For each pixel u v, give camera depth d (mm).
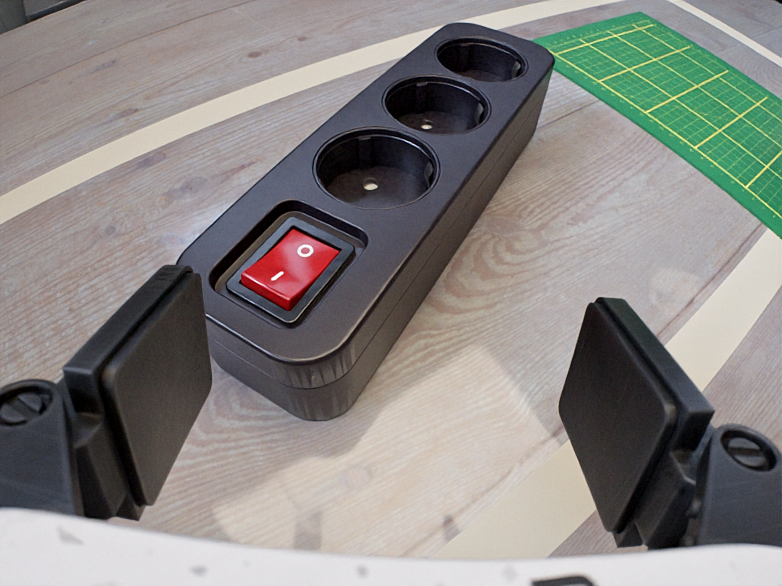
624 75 394
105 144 320
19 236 269
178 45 404
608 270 267
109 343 68
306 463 201
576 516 190
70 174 301
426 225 202
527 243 277
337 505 192
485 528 187
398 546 183
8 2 1049
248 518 186
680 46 446
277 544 181
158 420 79
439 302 251
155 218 279
